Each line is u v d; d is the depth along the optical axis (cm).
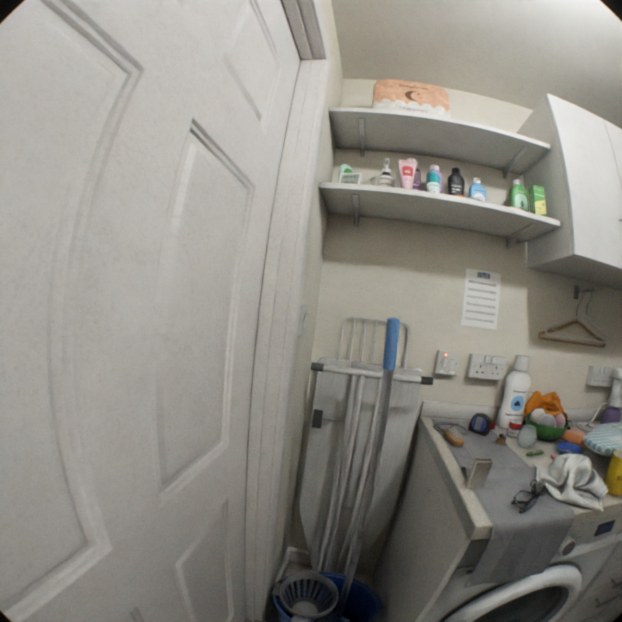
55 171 14.2
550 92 67.7
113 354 23.8
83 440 19.7
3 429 11.5
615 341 79.6
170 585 29.6
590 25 25.4
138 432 27.6
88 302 20.2
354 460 96.6
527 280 89.1
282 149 62.6
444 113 76.9
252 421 64.3
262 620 68.0
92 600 14.3
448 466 59.1
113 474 22.9
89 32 10.6
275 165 60.2
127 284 25.0
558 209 66.1
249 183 50.1
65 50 9.6
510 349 90.8
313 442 99.6
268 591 68.7
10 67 6.2
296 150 62.8
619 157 52.1
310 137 62.2
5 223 11.1
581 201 57.9
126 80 17.6
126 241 23.8
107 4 9.8
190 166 32.0
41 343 15.7
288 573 97.4
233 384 54.3
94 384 21.4
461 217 82.2
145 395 29.0
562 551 32.6
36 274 14.7
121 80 17.2
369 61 86.3
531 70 61.7
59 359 18.2
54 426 16.8
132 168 22.1
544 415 70.5
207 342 43.5
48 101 10.9
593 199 56.7
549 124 61.7
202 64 26.3
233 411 55.3
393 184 89.4
